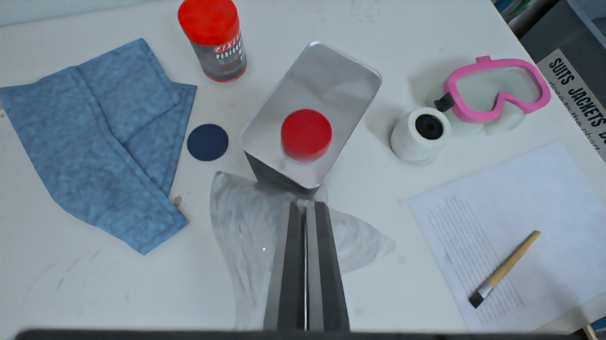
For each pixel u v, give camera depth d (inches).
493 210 14.21
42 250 11.93
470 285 12.86
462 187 14.50
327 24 17.58
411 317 12.22
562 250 13.79
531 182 14.93
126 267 11.97
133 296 11.62
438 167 14.81
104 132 12.87
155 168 13.38
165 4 17.06
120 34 16.03
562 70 31.21
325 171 6.32
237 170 13.85
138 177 13.01
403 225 13.59
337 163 14.42
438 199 14.16
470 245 13.49
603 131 29.17
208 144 14.06
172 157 13.64
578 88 30.22
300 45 16.84
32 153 12.70
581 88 29.94
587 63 28.77
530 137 15.94
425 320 12.23
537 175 15.10
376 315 12.13
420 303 12.45
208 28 12.04
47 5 15.51
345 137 6.66
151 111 13.63
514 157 15.41
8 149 13.27
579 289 13.20
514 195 14.59
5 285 11.38
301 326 2.06
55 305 11.29
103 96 14.39
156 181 13.17
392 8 18.53
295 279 2.45
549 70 32.54
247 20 17.16
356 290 12.41
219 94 15.23
